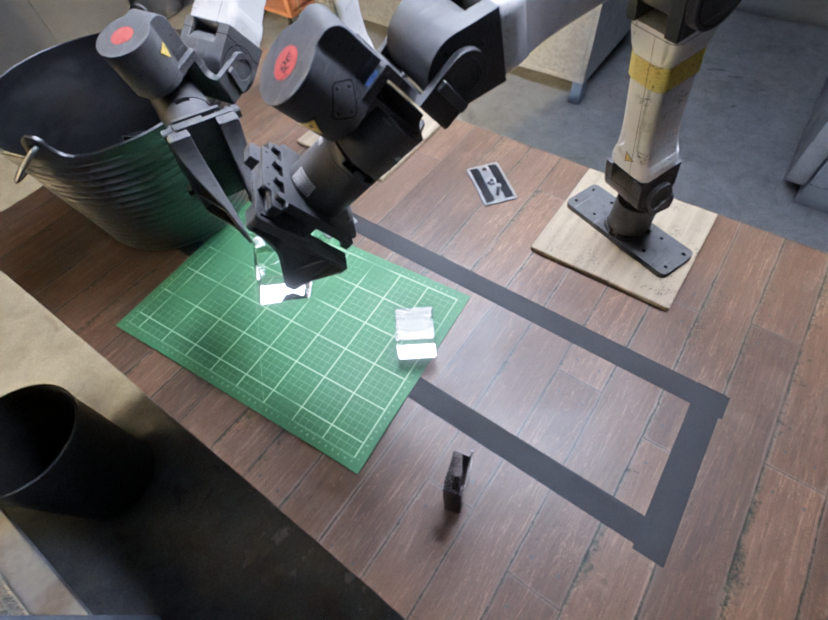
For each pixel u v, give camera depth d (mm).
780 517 516
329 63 298
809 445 556
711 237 738
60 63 750
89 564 1225
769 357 620
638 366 624
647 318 664
